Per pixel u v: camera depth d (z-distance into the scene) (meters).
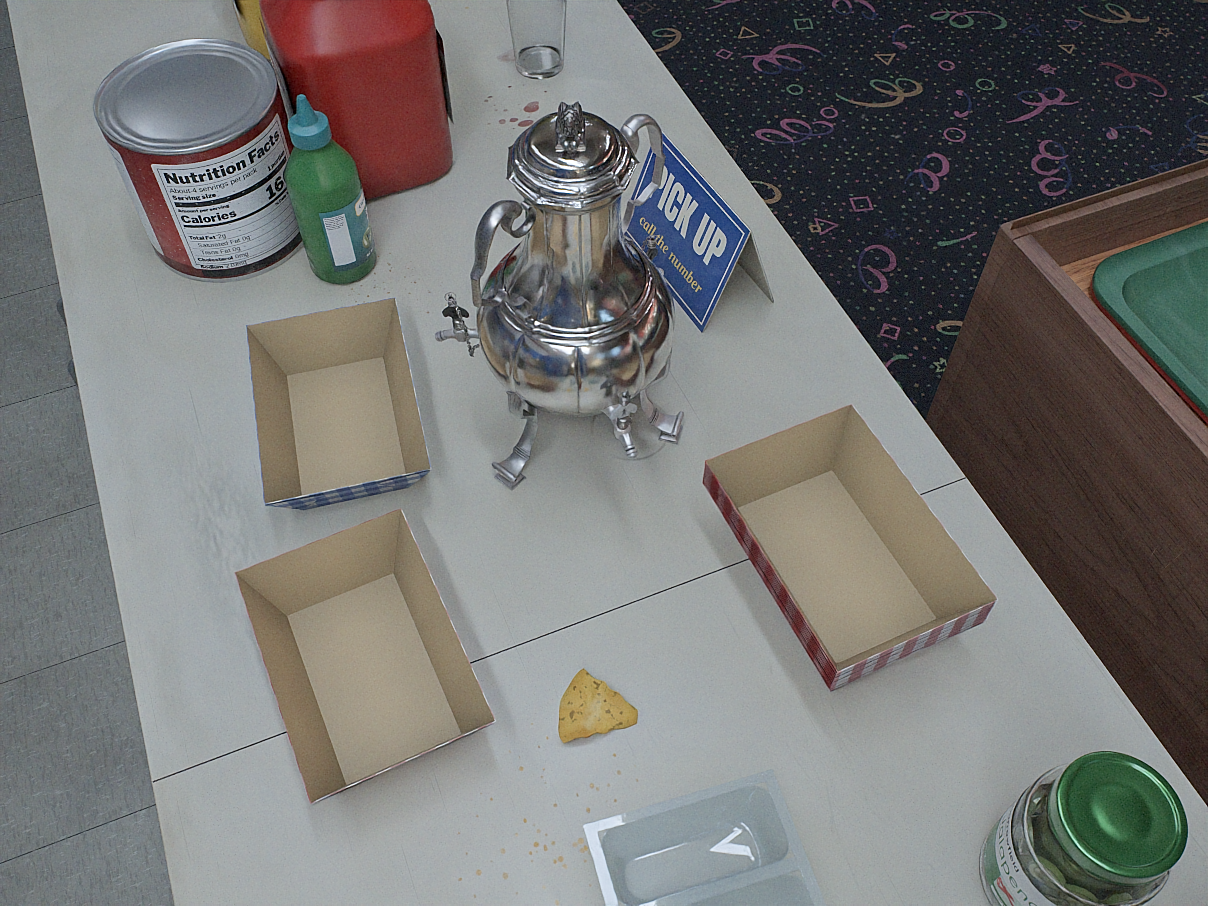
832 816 0.748
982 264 2.436
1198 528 0.863
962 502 0.892
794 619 0.776
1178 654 0.933
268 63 0.979
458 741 0.779
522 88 1.200
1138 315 0.975
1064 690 0.799
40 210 2.550
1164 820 0.611
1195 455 0.841
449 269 1.044
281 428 0.917
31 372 2.272
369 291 1.028
